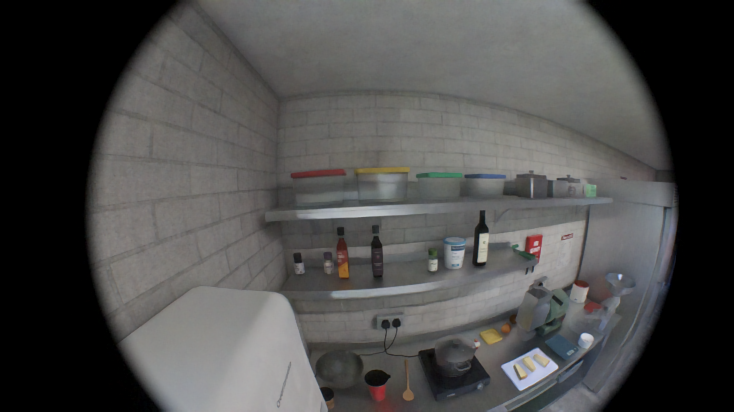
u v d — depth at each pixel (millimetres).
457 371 734
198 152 335
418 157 971
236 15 263
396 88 882
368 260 1003
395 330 1094
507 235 1103
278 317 255
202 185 360
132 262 154
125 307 123
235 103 466
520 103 885
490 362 830
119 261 130
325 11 339
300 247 959
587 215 1228
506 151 1029
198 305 219
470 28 395
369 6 337
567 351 681
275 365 192
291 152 892
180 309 195
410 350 1041
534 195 846
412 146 960
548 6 219
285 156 890
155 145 203
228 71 386
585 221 1232
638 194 691
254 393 128
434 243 1042
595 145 1156
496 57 519
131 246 156
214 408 81
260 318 229
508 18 312
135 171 165
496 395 604
